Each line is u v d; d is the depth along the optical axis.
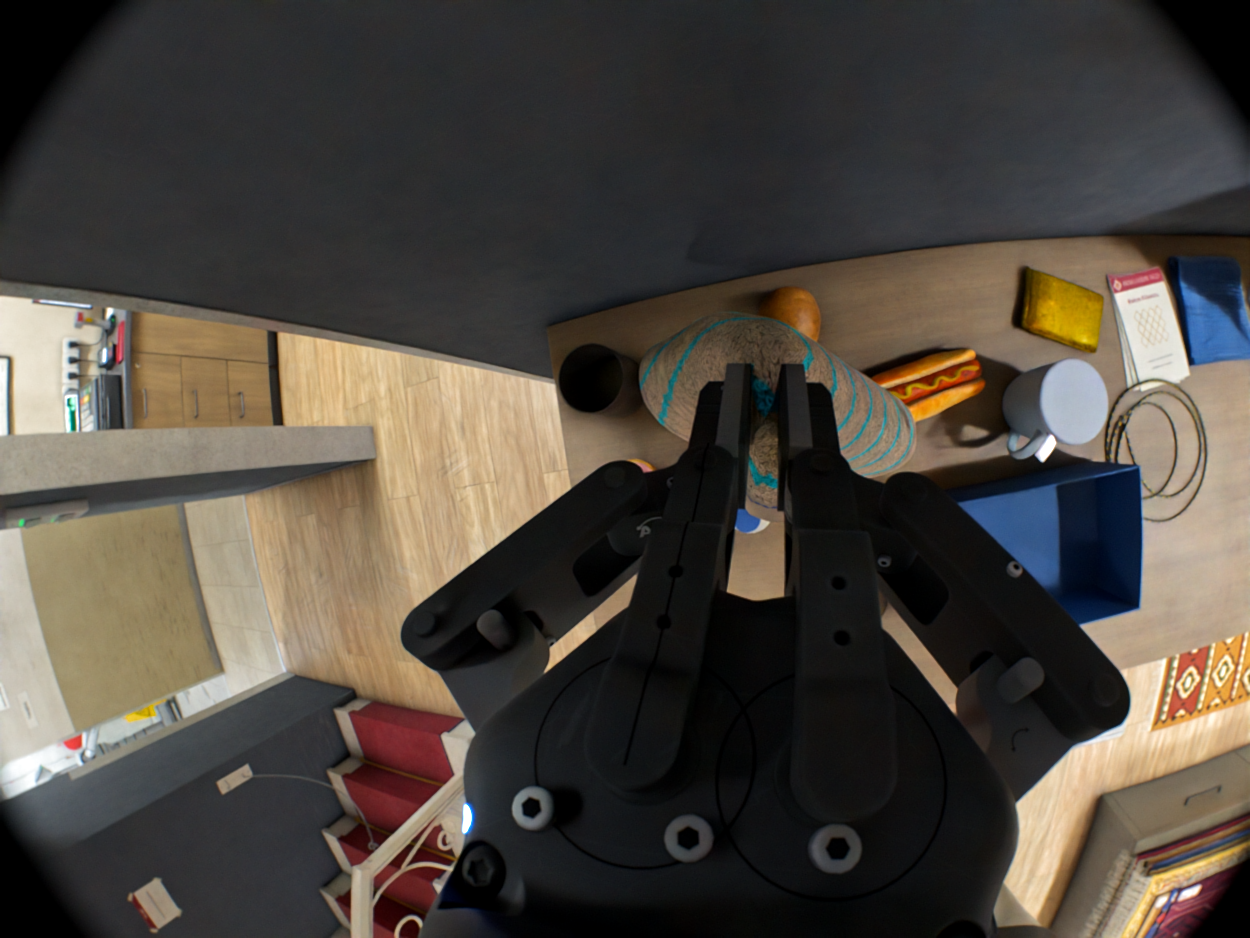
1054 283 0.384
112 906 0.680
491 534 1.744
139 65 0.083
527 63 0.168
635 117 0.224
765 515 0.148
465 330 0.560
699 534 0.074
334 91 0.149
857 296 0.482
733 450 0.098
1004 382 0.437
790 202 0.346
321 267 0.309
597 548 0.107
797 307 0.445
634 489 0.091
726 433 0.099
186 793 1.163
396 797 1.668
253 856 1.325
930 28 0.144
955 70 0.171
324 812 1.765
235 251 0.242
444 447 1.773
